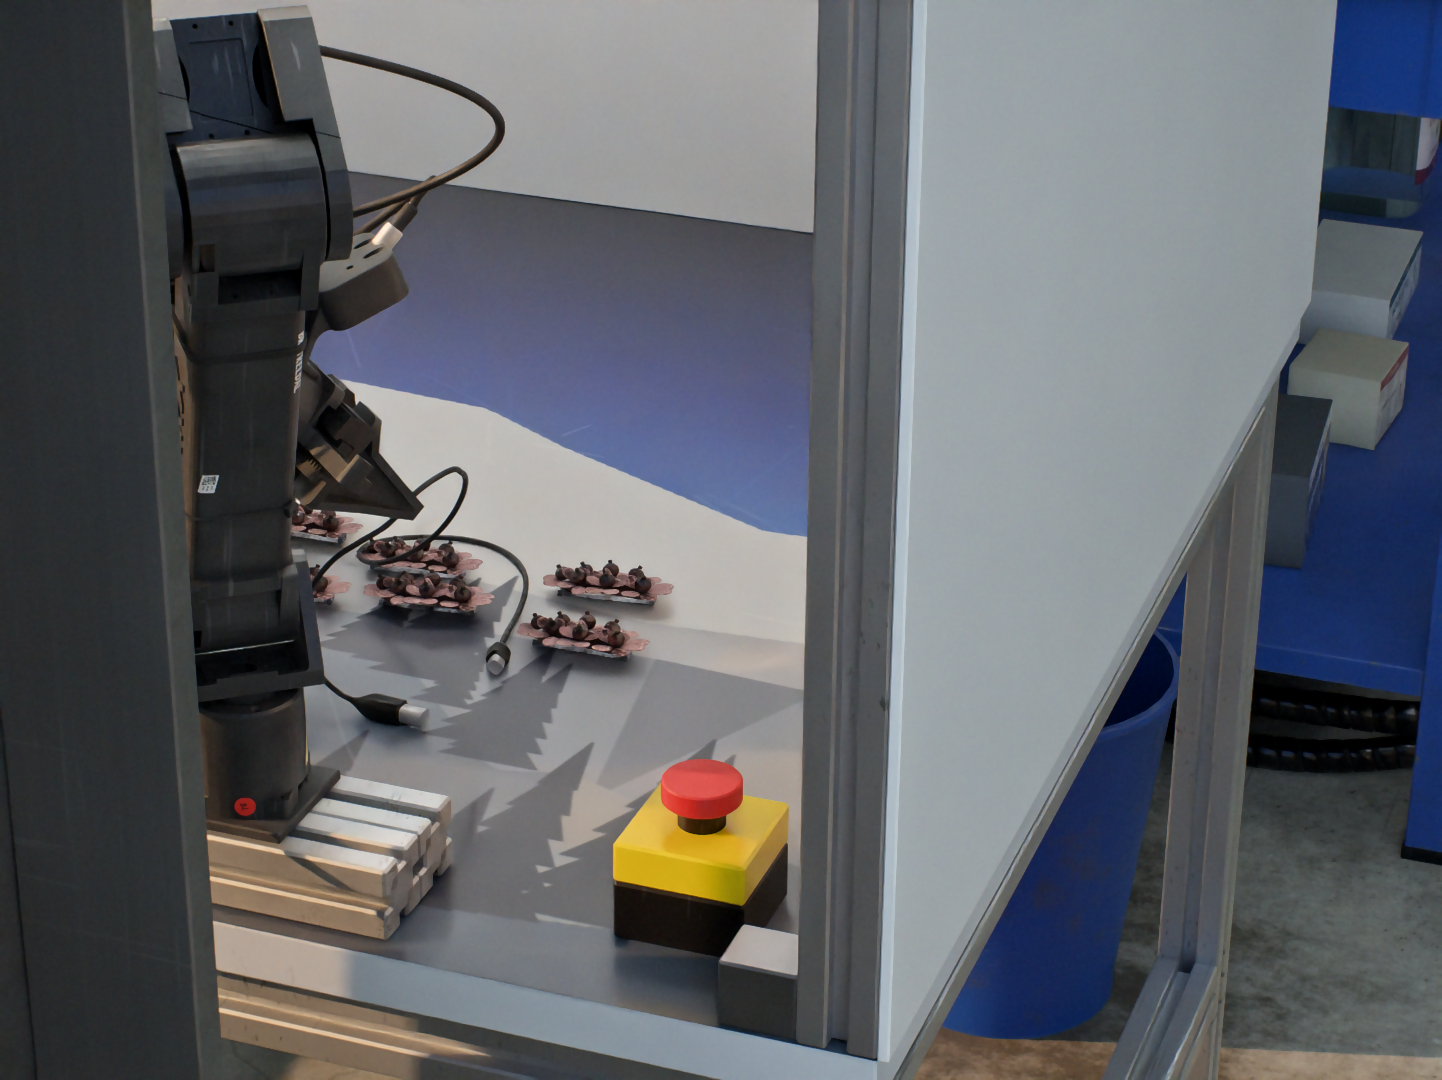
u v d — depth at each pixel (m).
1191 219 1.944
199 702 1.652
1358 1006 2.970
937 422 1.461
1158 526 1.996
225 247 1.440
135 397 0.781
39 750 0.835
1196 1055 2.585
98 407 0.786
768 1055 1.583
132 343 0.775
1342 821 3.260
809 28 2.476
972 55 1.420
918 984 1.593
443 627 1.955
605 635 1.916
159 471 0.788
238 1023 1.704
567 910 1.679
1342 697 3.312
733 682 1.897
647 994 1.612
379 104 2.627
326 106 1.465
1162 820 3.259
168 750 0.821
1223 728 2.530
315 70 1.472
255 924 1.665
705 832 1.641
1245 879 3.162
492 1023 1.633
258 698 1.655
